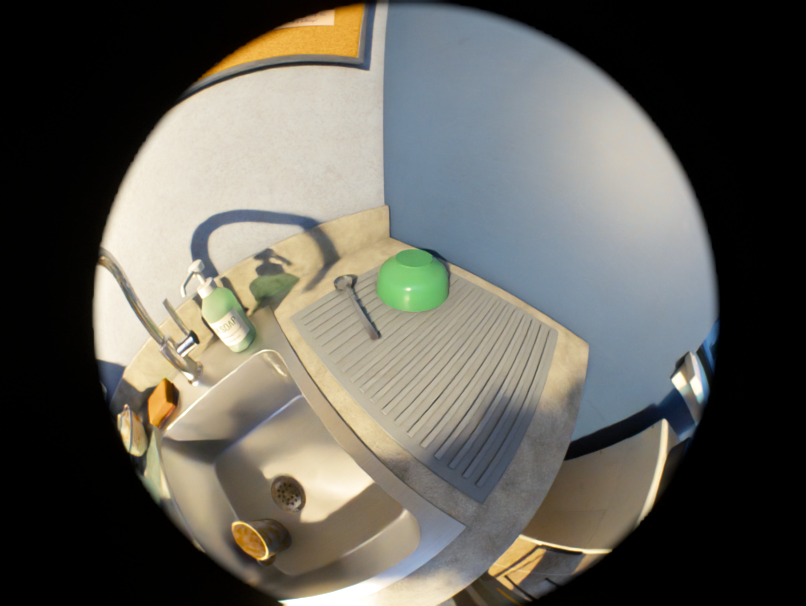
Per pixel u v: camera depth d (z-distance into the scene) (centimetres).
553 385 22.2
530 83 9.1
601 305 22.9
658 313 12.3
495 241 34.2
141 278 9.2
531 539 17.5
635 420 18.5
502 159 23.4
